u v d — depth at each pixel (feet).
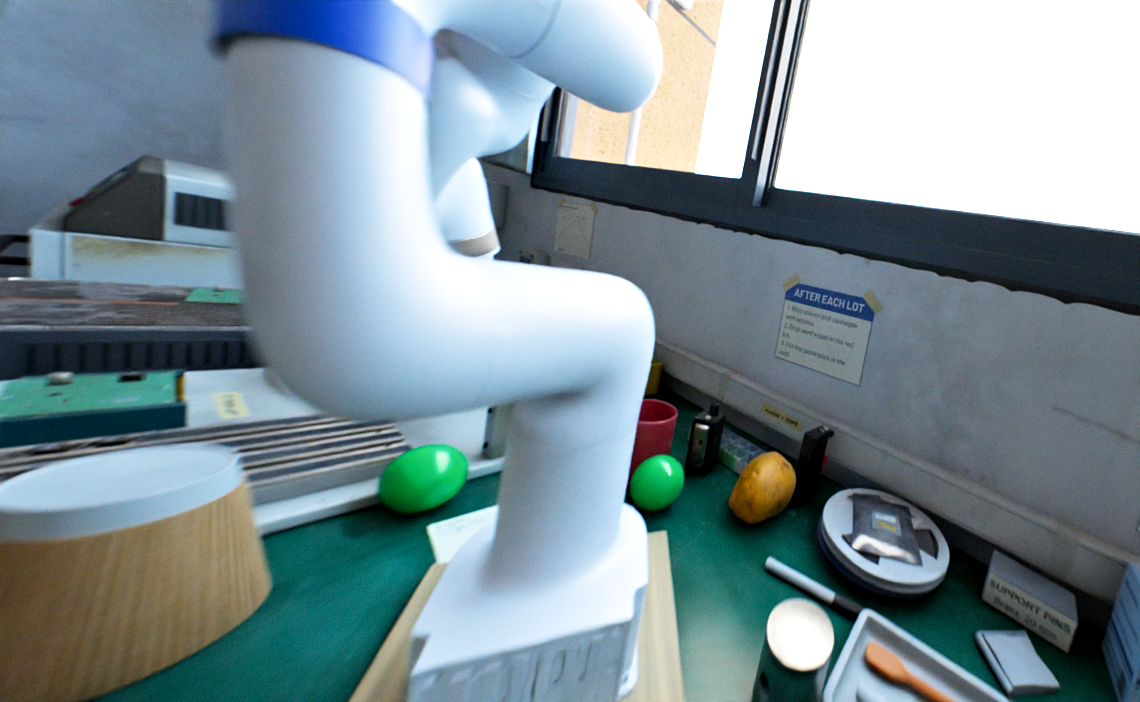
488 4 0.610
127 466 0.767
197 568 0.774
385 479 1.161
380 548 1.095
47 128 3.281
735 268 2.573
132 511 0.702
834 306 2.185
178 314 1.814
